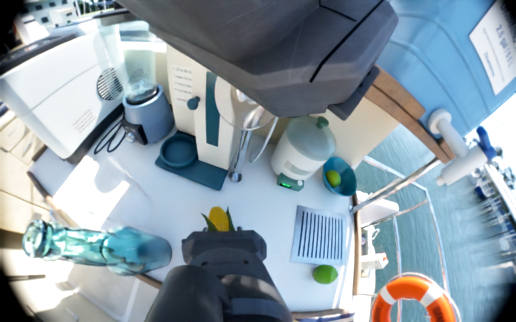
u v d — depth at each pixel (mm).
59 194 159
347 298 238
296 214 351
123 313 406
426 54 81
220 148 287
